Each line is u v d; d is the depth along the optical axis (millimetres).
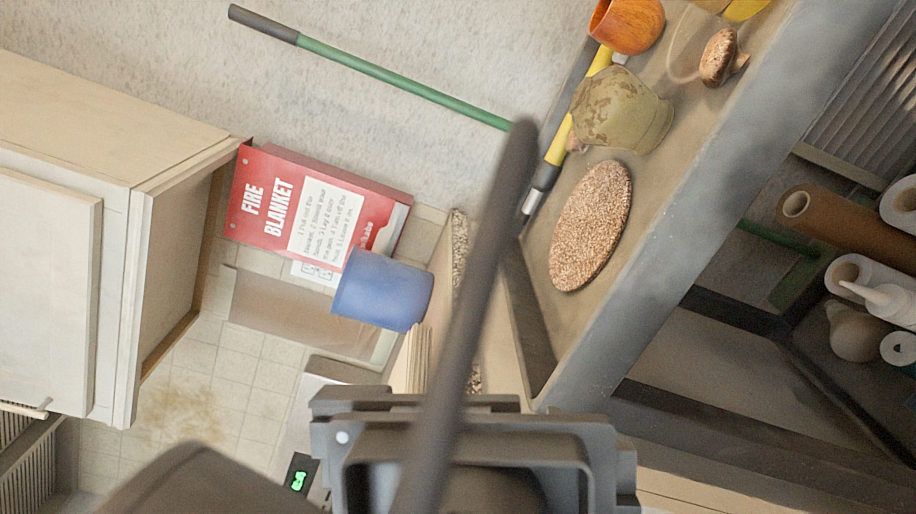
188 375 1162
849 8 297
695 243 374
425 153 919
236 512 90
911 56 819
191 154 741
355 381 1105
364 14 803
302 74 846
